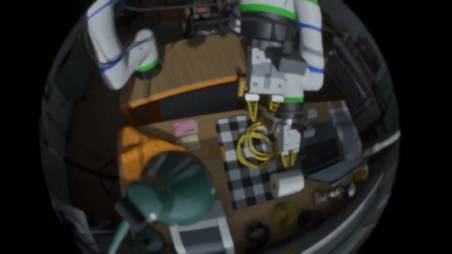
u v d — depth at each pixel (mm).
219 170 623
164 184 163
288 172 562
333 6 1063
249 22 213
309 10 339
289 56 176
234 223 554
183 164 210
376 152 1124
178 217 177
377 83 991
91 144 1314
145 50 567
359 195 599
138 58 549
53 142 877
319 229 532
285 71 185
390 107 758
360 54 1156
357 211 398
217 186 601
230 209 573
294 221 562
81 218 353
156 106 1348
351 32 1107
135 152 598
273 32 205
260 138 678
